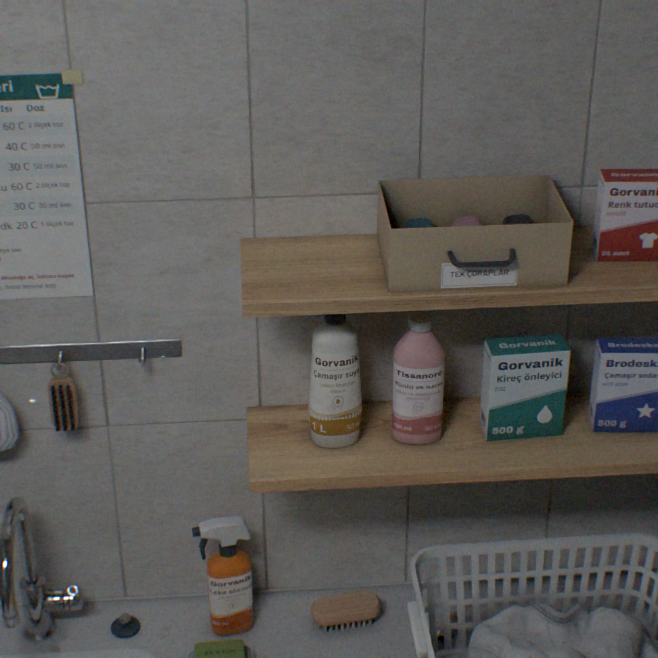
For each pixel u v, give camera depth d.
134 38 1.893
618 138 2.032
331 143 1.998
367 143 2.003
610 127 2.021
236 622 2.318
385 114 1.982
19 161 1.970
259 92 1.949
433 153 2.019
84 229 2.034
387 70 1.947
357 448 2.123
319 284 1.940
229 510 2.330
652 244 1.985
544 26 1.933
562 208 1.942
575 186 2.069
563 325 2.194
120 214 2.030
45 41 1.885
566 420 2.189
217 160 1.997
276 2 1.884
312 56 1.928
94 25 1.879
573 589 2.432
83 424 2.216
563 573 2.242
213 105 1.953
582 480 2.360
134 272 2.081
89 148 1.971
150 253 2.067
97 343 2.134
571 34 1.942
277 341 2.165
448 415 2.201
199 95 1.944
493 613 2.264
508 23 1.926
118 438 2.235
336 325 2.025
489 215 2.050
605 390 2.119
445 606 2.247
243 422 2.239
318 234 2.073
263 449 2.121
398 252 1.889
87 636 2.330
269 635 2.332
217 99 1.949
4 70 1.902
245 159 2.000
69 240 2.041
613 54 1.963
